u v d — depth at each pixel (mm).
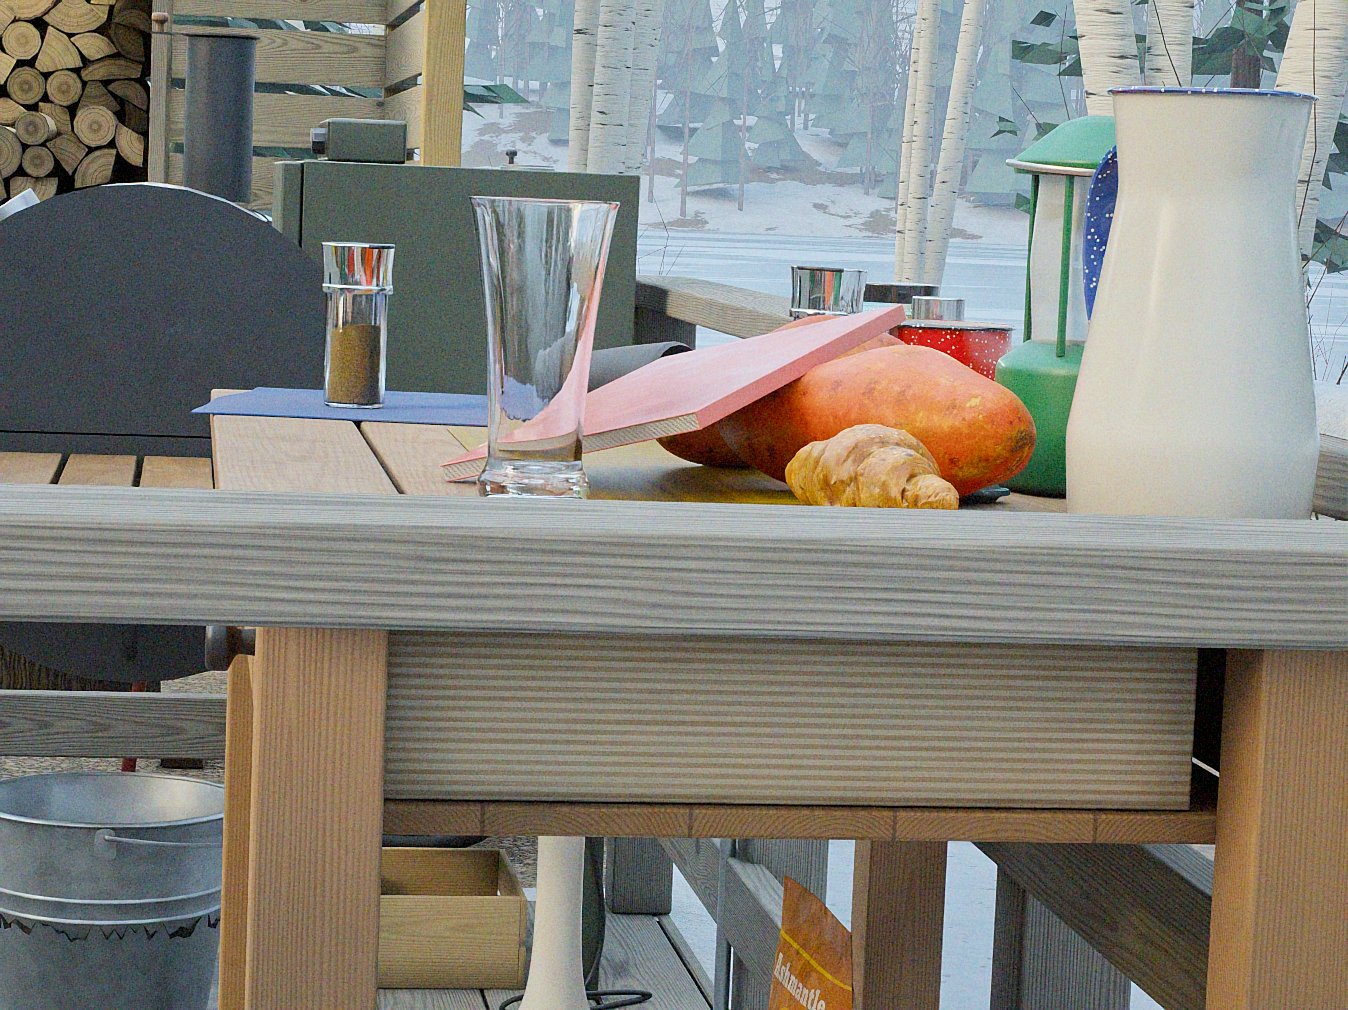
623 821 1586
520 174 4063
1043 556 1174
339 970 1512
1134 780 1632
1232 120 1553
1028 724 1621
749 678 1597
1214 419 1557
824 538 1164
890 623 1168
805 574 1162
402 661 1571
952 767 1617
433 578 1142
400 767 1577
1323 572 1190
